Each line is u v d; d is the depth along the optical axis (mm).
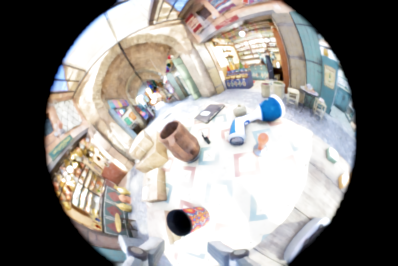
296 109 806
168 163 399
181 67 2635
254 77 2613
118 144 1855
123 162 1873
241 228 89
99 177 1128
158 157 371
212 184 234
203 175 273
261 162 203
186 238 100
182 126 267
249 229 75
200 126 506
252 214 109
